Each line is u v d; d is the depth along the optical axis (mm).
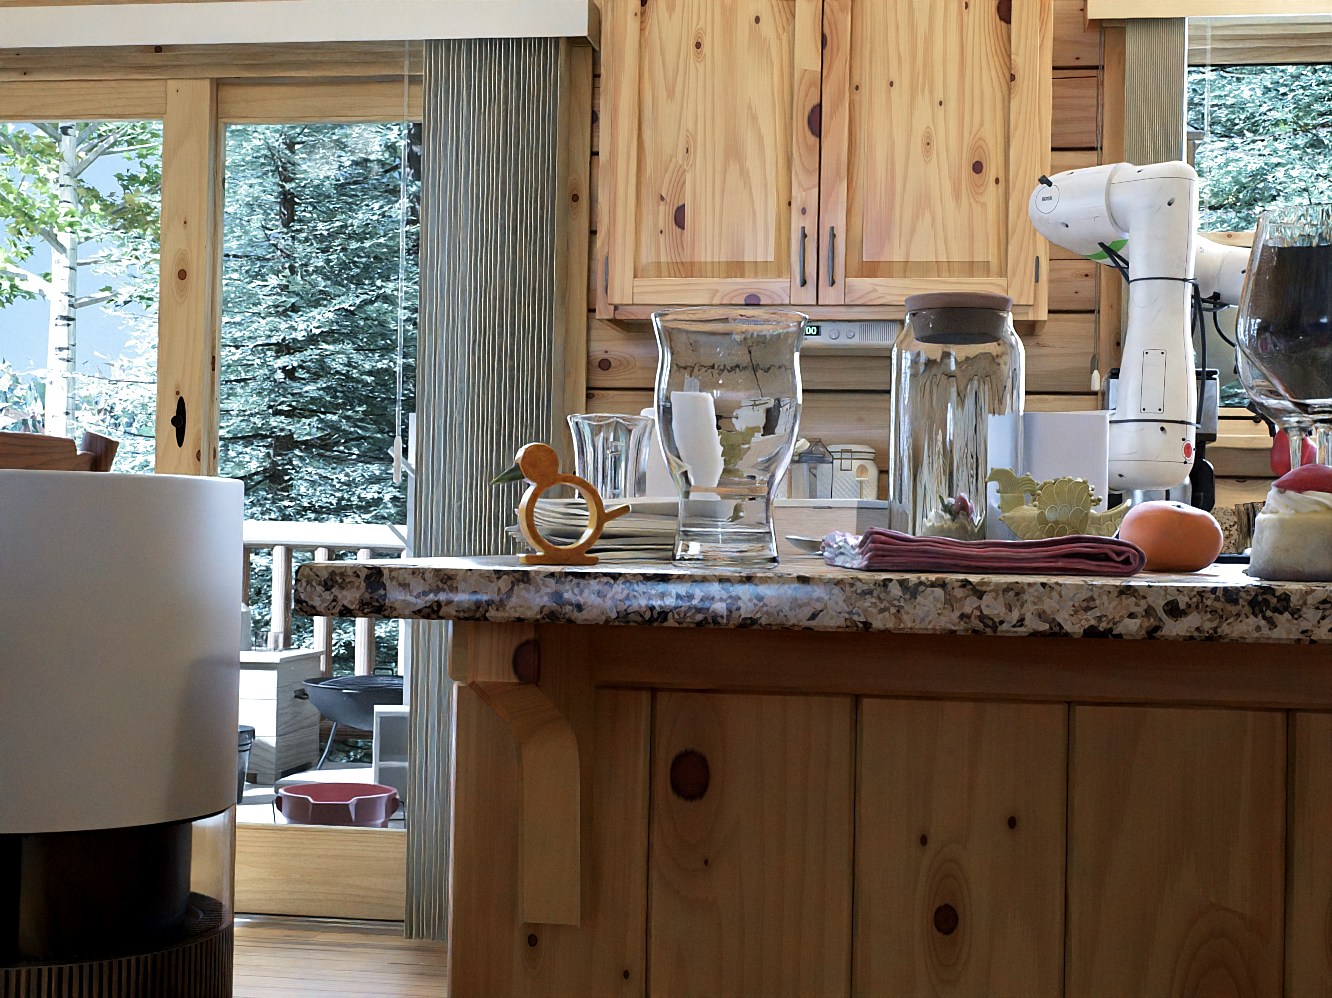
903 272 3962
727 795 1255
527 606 1043
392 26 4295
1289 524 1088
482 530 4287
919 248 3947
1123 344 4077
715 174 4014
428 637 4285
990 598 1005
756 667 1238
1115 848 1217
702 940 1256
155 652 1043
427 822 4274
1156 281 3024
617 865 1265
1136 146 4091
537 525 1226
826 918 1244
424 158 4311
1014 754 1228
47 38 4419
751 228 4001
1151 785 1215
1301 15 4127
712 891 1256
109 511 1024
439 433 4303
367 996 3824
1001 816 1228
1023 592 1003
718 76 4017
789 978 1247
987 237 3927
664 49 4036
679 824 1260
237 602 1121
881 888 1239
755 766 1253
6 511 1003
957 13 3944
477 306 4304
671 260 4025
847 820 1243
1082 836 1220
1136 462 3015
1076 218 3132
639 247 4049
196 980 1072
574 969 1269
